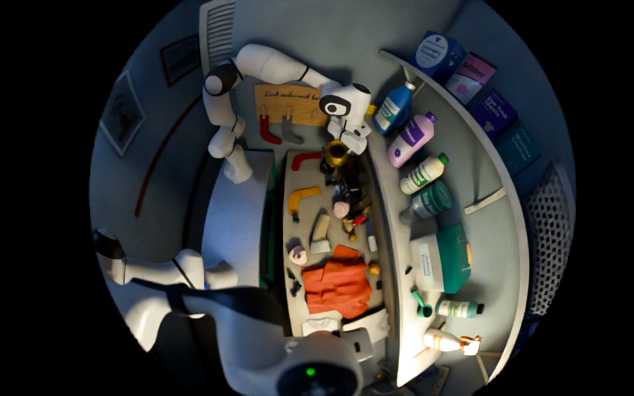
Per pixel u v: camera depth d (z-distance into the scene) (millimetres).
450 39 158
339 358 64
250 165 809
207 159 1622
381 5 171
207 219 607
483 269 236
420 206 436
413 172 433
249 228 679
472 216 326
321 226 779
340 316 610
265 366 54
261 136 811
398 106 479
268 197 1490
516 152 129
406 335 253
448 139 419
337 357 65
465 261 259
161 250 590
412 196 501
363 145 548
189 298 72
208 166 1587
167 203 793
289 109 668
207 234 573
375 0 151
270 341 86
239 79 282
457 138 376
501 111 142
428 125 355
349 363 59
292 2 157
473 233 312
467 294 260
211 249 549
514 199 88
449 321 275
